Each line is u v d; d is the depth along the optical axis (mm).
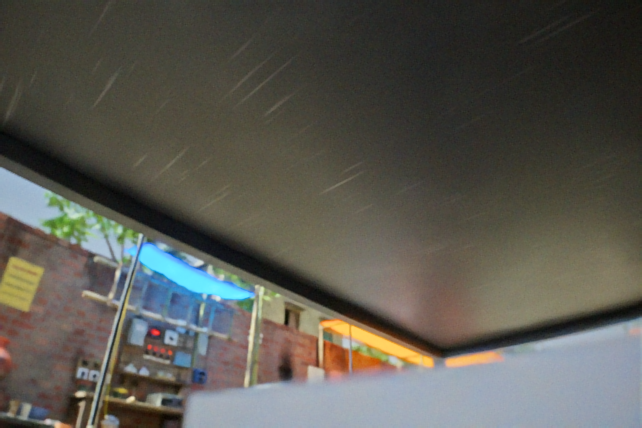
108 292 3645
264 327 5163
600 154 477
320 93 417
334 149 492
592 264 755
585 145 465
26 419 2297
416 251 724
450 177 533
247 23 347
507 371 66
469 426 67
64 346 3149
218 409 117
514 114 430
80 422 2675
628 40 331
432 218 624
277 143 485
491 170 517
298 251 736
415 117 442
